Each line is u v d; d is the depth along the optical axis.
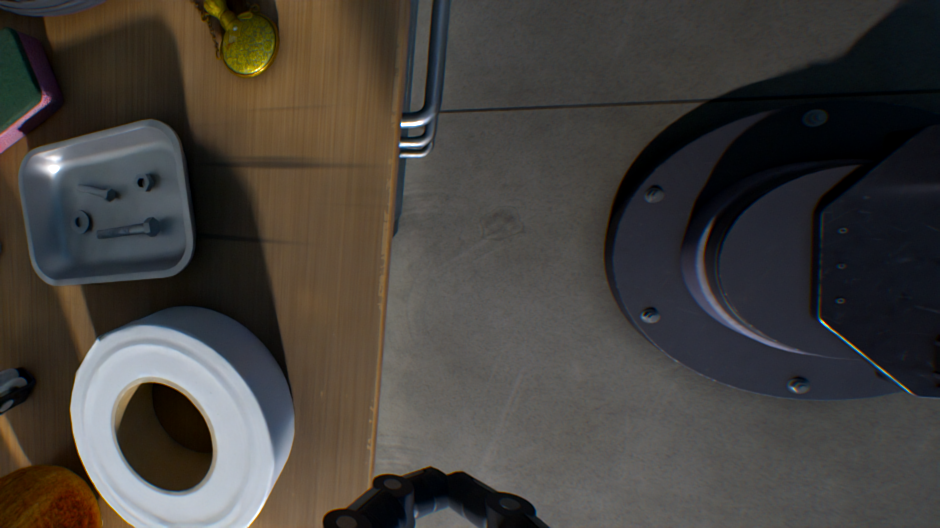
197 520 0.306
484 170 0.944
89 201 0.378
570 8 0.858
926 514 0.741
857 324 0.643
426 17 0.957
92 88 0.367
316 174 0.300
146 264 0.349
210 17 0.319
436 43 0.332
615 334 0.883
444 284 0.998
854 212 0.633
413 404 1.053
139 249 0.362
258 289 0.326
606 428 0.906
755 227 0.686
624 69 0.835
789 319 0.682
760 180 0.708
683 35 0.798
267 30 0.292
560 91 0.877
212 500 0.299
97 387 0.329
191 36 0.326
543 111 0.892
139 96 0.349
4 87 0.363
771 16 0.752
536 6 0.878
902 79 0.702
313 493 0.326
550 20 0.872
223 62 0.318
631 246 0.822
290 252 0.313
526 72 0.896
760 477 0.819
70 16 0.368
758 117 0.738
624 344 0.879
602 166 0.864
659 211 0.801
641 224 0.813
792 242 0.672
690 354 0.805
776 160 0.735
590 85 0.858
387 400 1.076
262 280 0.324
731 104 0.782
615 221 0.843
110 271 0.353
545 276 0.920
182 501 0.309
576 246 0.894
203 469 0.329
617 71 0.840
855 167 0.638
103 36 0.357
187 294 0.351
